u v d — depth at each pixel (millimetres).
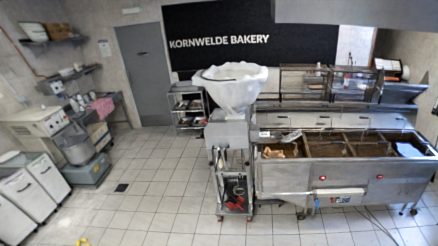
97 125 3838
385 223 2582
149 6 3273
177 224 2626
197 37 3606
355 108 2628
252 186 2952
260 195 2312
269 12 3388
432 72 3160
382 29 4415
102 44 3587
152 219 2676
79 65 3269
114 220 2633
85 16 3305
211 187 3149
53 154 2774
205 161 3635
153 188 3127
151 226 2587
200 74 1871
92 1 3182
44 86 2750
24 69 2701
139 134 4410
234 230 2570
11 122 2403
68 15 3289
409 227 2510
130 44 3627
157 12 3338
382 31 4440
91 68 3493
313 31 3564
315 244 2403
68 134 2924
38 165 2430
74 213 2694
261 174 2228
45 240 2338
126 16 3342
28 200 2296
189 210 2808
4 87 2495
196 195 3023
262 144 2384
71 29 3394
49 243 2307
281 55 3820
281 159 2144
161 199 2955
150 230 2538
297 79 4103
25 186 2269
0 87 2459
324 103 2500
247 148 2256
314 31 3563
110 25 3397
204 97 4293
